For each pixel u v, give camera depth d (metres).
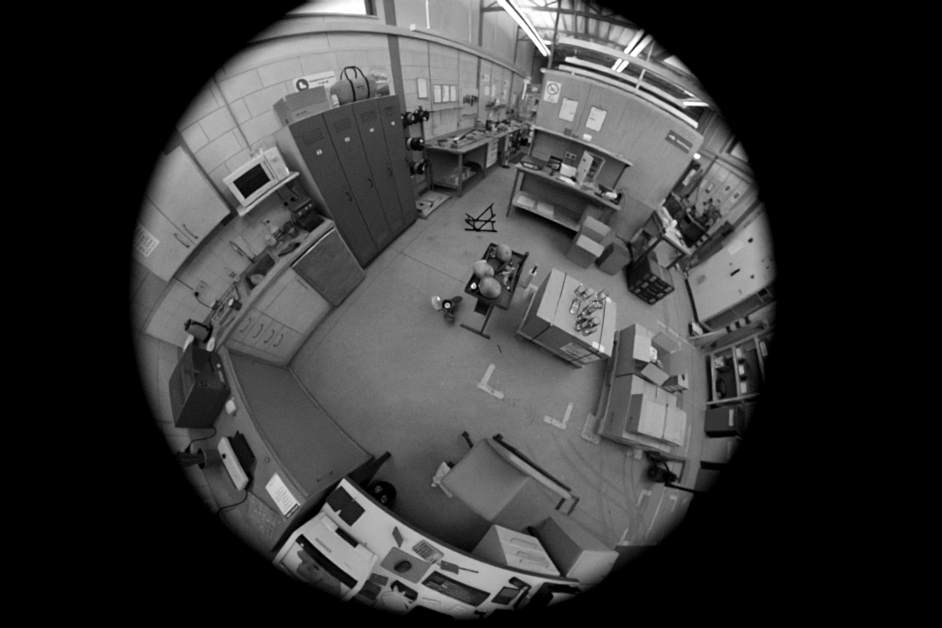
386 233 2.242
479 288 1.091
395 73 1.295
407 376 1.579
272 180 0.867
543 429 1.291
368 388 1.505
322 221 1.393
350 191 1.472
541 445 1.216
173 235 0.385
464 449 1.241
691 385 1.205
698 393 1.116
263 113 0.650
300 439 0.779
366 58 0.941
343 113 0.950
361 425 1.320
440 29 1.114
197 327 0.675
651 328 1.719
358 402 1.430
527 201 2.627
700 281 1.710
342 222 1.577
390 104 1.214
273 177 0.843
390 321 1.871
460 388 1.524
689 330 1.628
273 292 1.160
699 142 0.671
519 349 1.701
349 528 0.440
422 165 2.425
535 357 1.651
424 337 1.781
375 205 1.842
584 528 0.688
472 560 0.374
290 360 1.591
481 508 0.693
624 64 1.289
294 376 1.435
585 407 1.350
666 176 1.278
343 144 1.133
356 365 1.616
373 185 1.668
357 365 1.617
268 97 0.593
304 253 1.290
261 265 1.237
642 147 1.267
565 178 1.928
